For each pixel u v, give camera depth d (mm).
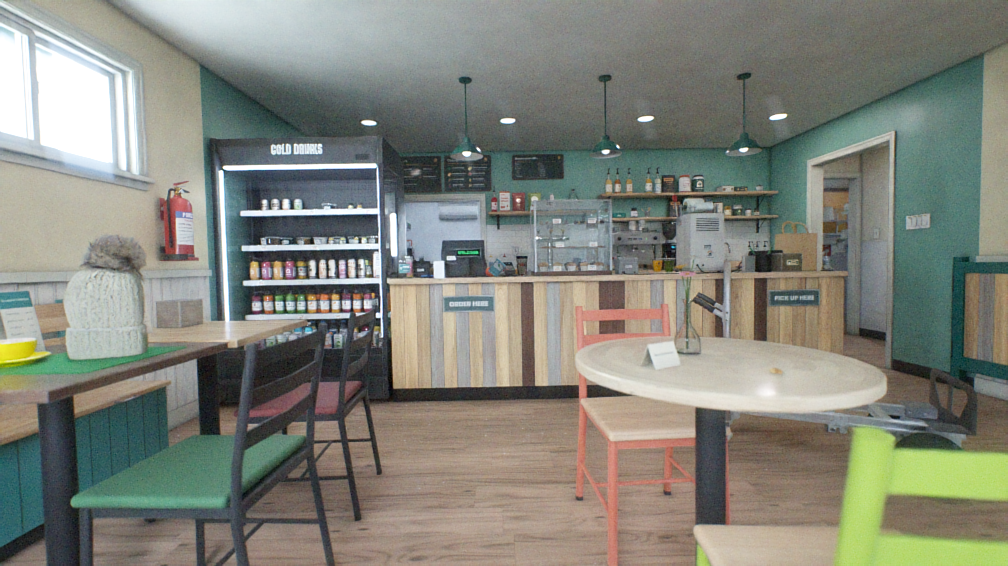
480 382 3282
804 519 1704
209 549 1585
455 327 3264
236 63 3147
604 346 1342
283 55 3042
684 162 5712
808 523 1678
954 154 3404
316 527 1708
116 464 1939
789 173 5345
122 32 2496
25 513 1568
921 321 3696
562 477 2074
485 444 2473
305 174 3548
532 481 2041
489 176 5683
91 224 2286
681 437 1431
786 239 3505
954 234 3415
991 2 2556
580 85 3641
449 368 3276
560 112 4279
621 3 2503
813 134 4926
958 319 3312
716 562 805
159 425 2185
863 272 5725
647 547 1553
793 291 3270
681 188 5593
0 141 1835
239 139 3201
